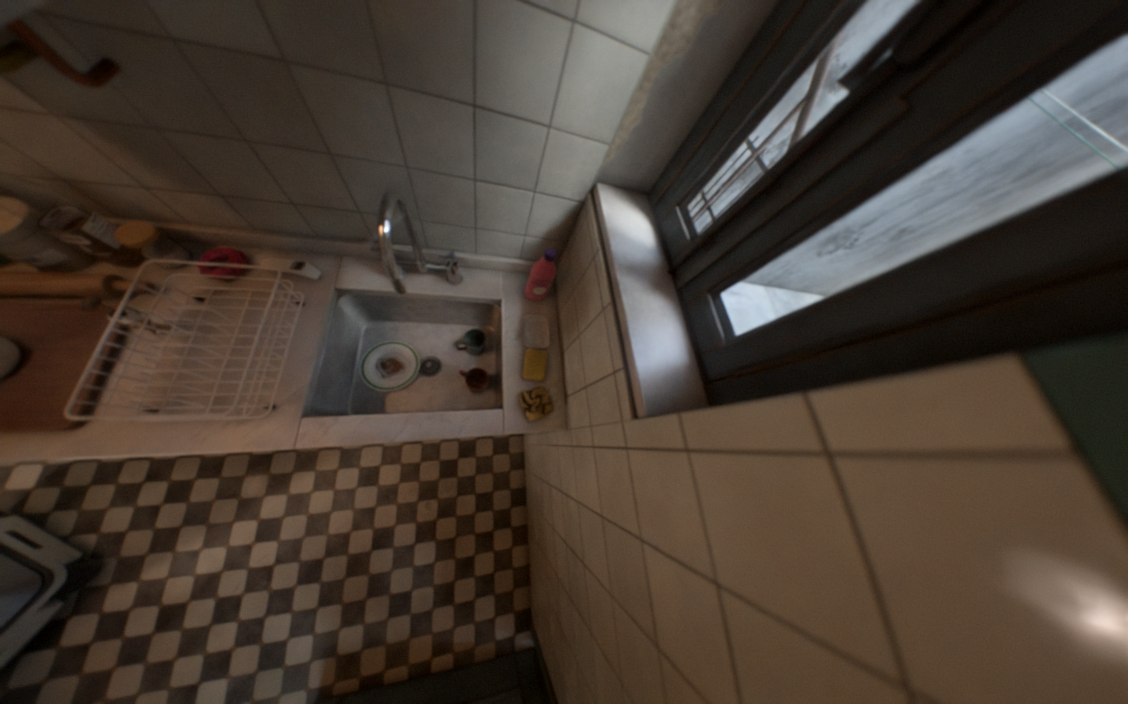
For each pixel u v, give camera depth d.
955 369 0.128
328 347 0.683
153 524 0.958
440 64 0.385
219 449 0.512
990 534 0.114
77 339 0.480
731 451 0.261
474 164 0.544
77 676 0.758
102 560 0.875
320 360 0.649
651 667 0.365
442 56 0.377
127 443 0.467
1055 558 0.096
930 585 0.131
